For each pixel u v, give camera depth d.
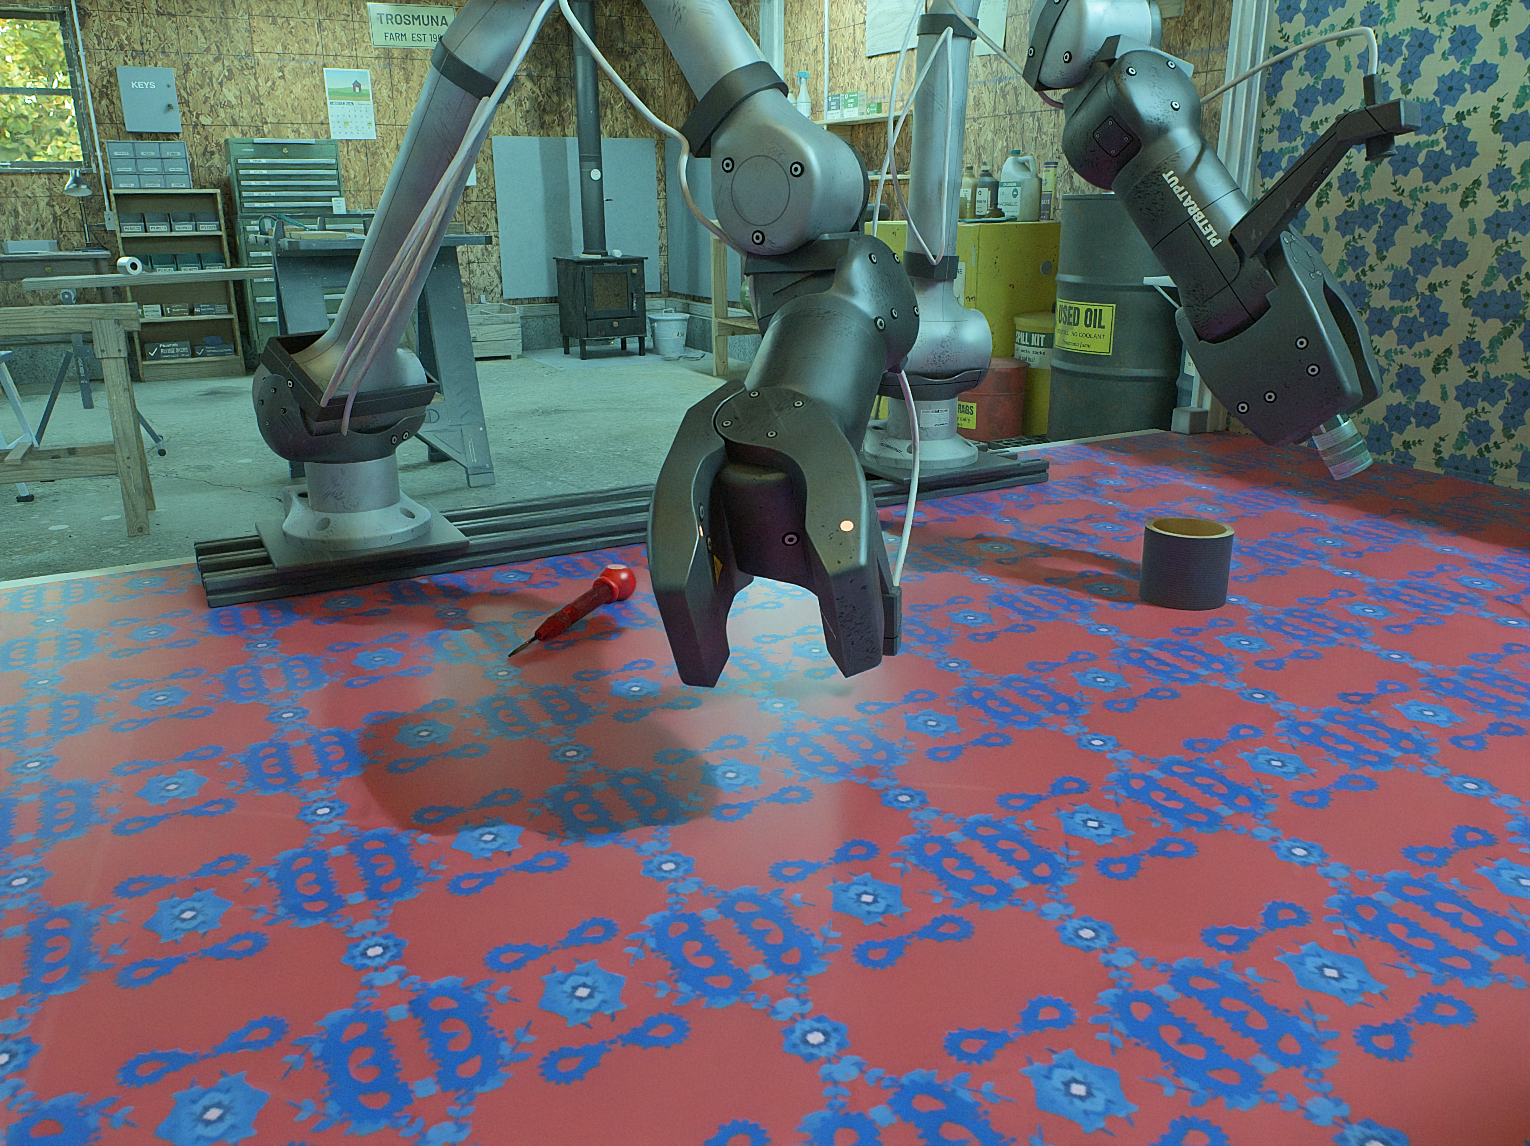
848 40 6.303
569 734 0.604
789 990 0.408
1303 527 0.965
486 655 0.709
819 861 0.486
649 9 0.634
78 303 7.108
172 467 4.764
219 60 7.112
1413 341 1.148
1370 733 0.597
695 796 0.540
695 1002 0.402
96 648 0.726
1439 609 0.773
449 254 4.354
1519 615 0.761
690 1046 0.381
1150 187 0.768
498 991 0.408
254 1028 0.391
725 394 0.529
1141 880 0.471
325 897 0.464
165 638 0.742
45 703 0.647
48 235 6.946
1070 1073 0.368
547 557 0.902
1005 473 1.097
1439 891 0.462
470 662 0.699
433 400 4.307
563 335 8.062
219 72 7.128
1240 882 0.469
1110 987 0.408
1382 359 1.179
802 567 0.533
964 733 0.601
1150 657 0.697
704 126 0.618
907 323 0.622
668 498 0.483
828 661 0.696
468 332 4.385
